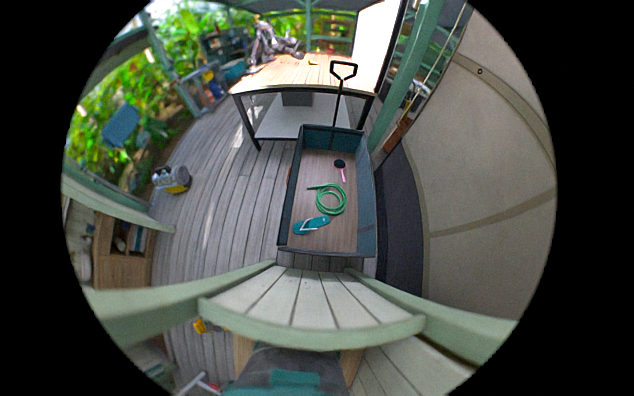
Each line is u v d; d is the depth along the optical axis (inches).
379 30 16.10
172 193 47.18
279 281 20.30
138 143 45.61
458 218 13.23
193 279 32.43
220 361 16.75
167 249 35.75
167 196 46.42
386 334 5.76
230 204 45.62
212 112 73.17
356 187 38.52
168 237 38.09
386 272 31.02
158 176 35.35
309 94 49.80
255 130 62.10
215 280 11.46
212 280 11.13
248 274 18.17
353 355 9.82
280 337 6.08
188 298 5.87
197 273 33.73
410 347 4.52
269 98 77.08
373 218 24.85
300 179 39.51
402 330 5.67
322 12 71.79
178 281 30.75
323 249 31.45
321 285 20.77
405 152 30.07
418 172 25.49
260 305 10.36
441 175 18.08
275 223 43.14
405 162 30.47
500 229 5.13
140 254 27.39
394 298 11.52
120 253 15.73
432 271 15.64
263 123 50.92
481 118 7.34
